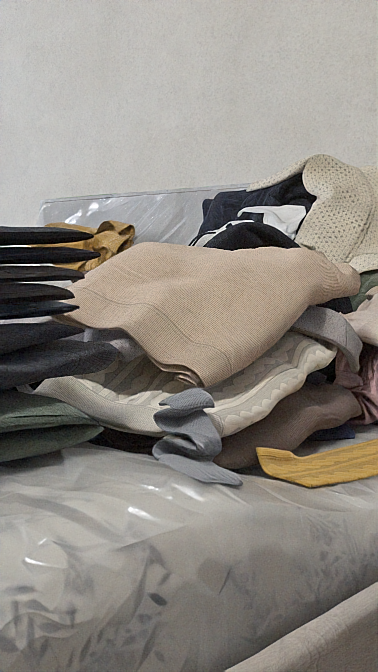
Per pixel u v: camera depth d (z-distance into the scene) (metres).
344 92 2.578
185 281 1.248
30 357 0.946
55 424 0.919
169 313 1.174
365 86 2.533
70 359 0.957
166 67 3.006
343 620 0.906
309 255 1.374
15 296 0.934
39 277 0.973
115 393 1.188
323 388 1.420
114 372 1.215
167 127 3.024
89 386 1.189
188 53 2.940
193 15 2.913
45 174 3.442
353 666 0.947
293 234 2.037
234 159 2.853
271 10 2.716
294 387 1.244
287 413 1.245
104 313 1.203
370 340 1.517
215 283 1.243
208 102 2.902
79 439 0.959
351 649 0.943
